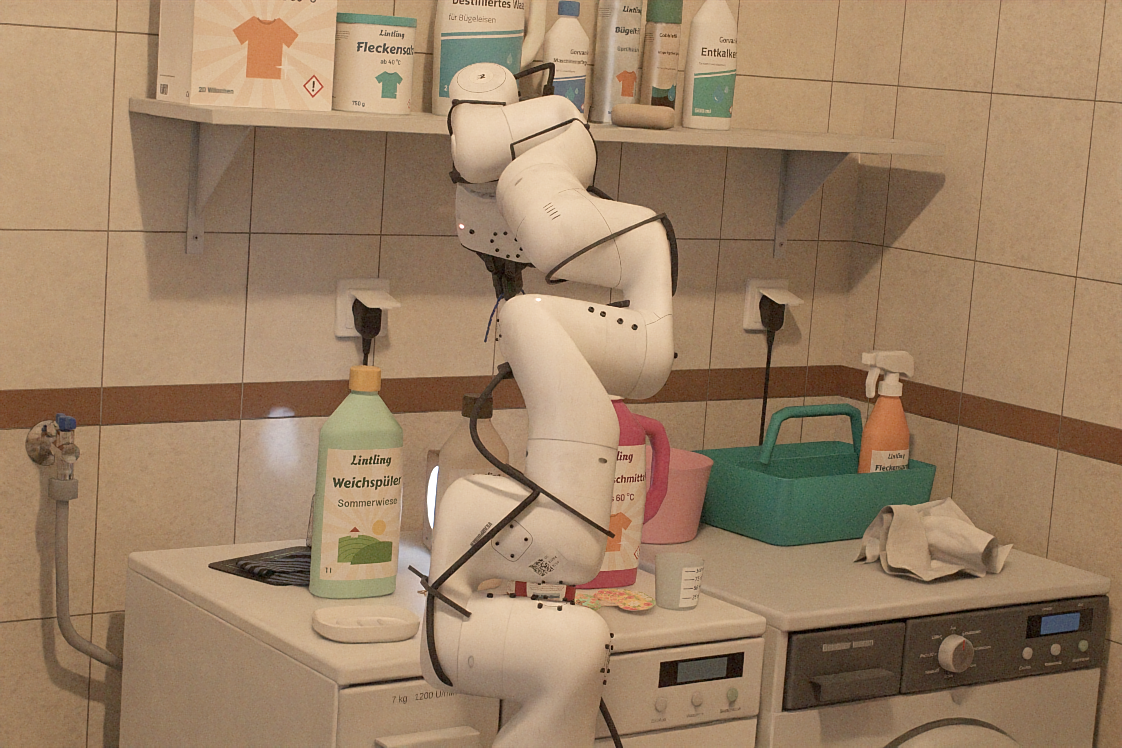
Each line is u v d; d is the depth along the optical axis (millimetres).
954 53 3344
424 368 3114
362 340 3025
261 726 2520
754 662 2709
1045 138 3200
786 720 2761
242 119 2626
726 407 3445
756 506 3131
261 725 2520
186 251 2871
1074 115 3154
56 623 2854
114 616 2900
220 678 2603
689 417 3405
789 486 3087
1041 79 3203
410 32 2846
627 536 2795
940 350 3384
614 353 2089
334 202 2989
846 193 3516
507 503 2013
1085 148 3139
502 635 1994
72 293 2794
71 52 2743
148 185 2830
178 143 2844
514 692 2005
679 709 2651
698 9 3289
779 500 3094
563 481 2009
